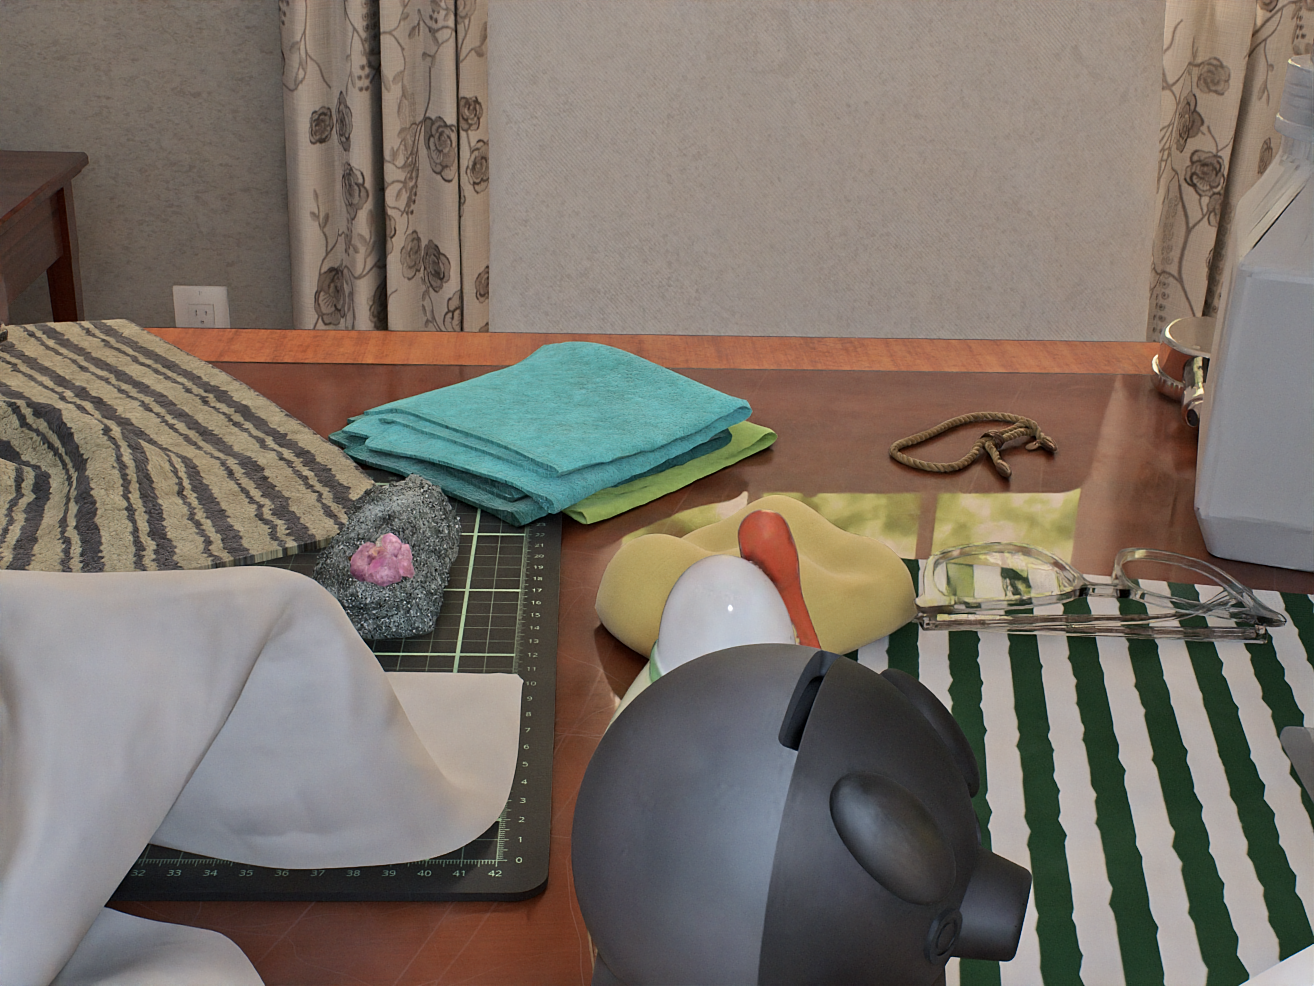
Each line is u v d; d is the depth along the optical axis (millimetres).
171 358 855
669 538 599
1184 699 574
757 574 331
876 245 1117
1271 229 639
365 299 1990
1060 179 1119
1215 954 449
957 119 1108
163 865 467
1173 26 1932
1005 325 1133
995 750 540
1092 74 1113
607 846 228
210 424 773
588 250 1109
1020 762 534
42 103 2042
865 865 217
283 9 1898
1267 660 602
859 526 700
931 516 712
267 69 2039
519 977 433
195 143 2071
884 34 1098
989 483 748
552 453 702
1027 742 545
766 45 1094
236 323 2168
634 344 912
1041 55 1107
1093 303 1136
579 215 1105
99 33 2012
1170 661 599
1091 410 839
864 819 216
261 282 2148
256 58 2033
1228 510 665
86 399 797
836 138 1105
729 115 1099
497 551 660
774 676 232
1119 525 710
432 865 471
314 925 450
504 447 711
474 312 2007
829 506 718
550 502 680
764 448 775
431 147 1947
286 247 2131
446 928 450
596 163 1100
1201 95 1989
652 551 593
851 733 225
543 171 1102
